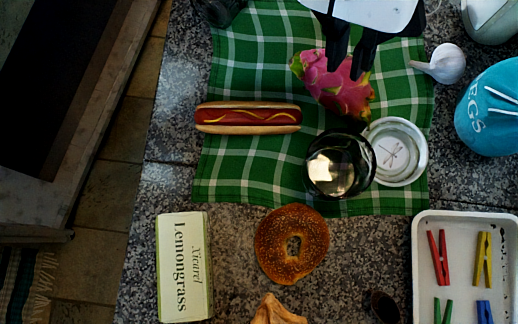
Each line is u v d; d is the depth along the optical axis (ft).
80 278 4.788
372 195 2.017
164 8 5.384
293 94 2.103
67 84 4.332
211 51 2.143
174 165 2.038
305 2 1.235
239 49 2.143
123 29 4.801
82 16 4.467
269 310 1.877
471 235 1.980
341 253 1.972
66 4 4.489
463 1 2.159
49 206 4.440
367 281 1.951
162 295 1.705
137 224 1.986
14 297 4.729
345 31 1.361
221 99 2.094
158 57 5.266
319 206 2.005
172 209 2.000
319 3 1.210
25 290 4.743
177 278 1.717
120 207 4.933
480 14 2.011
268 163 2.041
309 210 1.916
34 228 3.948
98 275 4.795
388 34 1.236
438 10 2.196
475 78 2.006
